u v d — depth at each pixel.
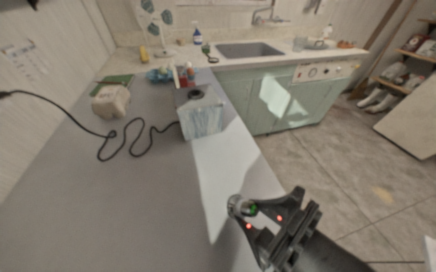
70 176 0.357
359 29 1.761
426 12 1.585
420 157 1.447
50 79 0.502
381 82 1.904
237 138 0.460
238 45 1.302
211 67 0.898
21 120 0.388
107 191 0.332
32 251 0.252
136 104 0.585
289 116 1.507
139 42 1.164
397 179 1.339
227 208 0.259
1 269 0.234
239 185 0.349
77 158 0.395
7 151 0.344
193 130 0.423
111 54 1.030
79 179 0.352
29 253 0.250
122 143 0.429
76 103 0.583
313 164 1.445
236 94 1.106
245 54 1.375
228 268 0.243
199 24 1.204
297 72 1.138
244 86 1.073
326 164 1.447
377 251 0.957
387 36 1.841
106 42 0.988
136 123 0.503
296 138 1.702
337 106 2.195
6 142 0.346
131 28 1.101
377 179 1.336
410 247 0.972
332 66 1.195
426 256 0.296
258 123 1.445
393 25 1.744
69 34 0.640
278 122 1.529
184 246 0.264
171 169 0.377
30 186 0.336
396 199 1.206
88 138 0.448
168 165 0.385
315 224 0.141
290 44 1.295
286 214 0.183
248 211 0.218
